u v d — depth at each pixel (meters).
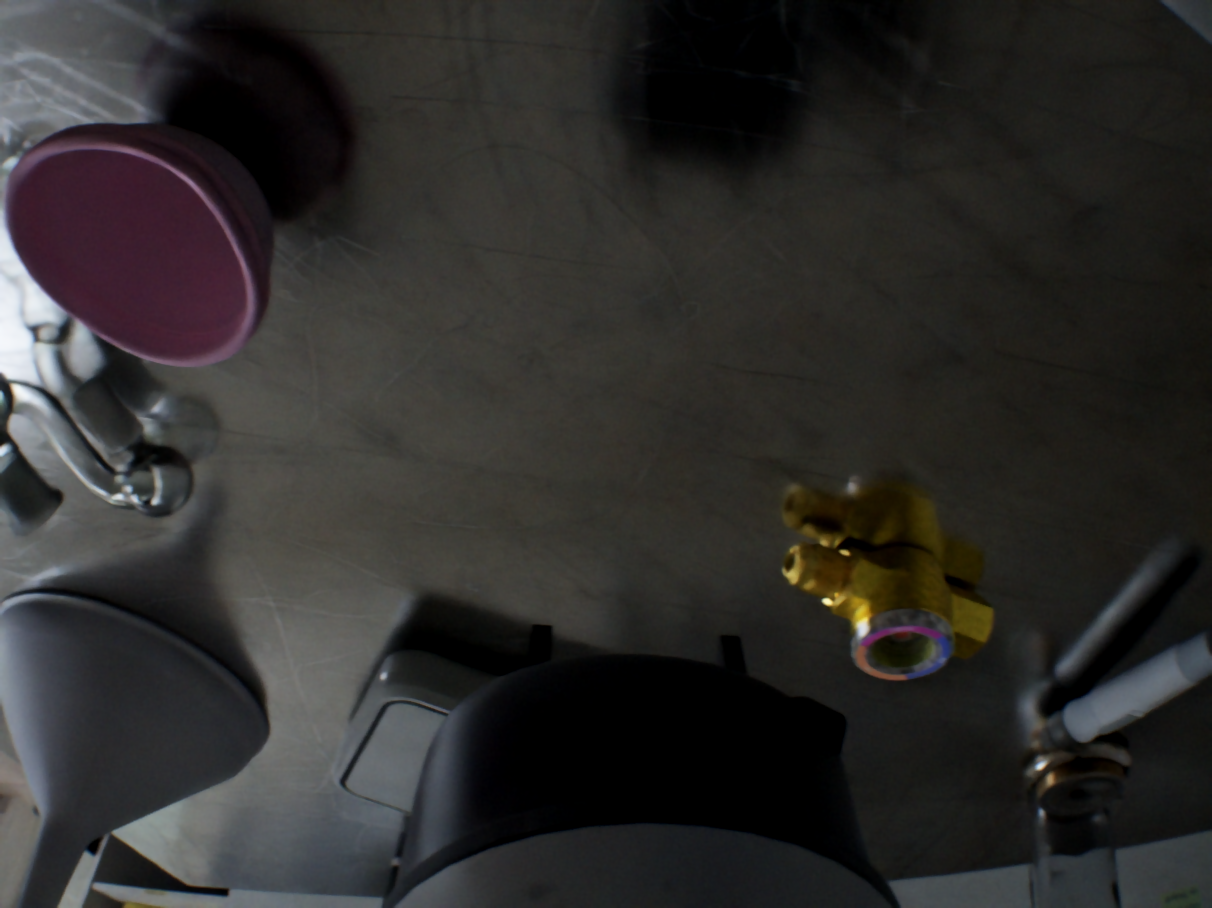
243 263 0.220
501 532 0.336
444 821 0.141
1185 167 0.209
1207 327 0.238
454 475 0.319
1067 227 0.227
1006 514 0.298
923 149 0.220
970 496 0.295
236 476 0.335
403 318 0.277
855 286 0.249
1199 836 1.312
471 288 0.267
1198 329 0.239
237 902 1.968
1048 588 0.319
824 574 0.302
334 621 0.389
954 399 0.270
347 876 0.602
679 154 0.231
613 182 0.238
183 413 0.317
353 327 0.282
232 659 0.424
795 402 0.279
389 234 0.258
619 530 0.327
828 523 0.311
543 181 0.241
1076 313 0.243
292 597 0.382
